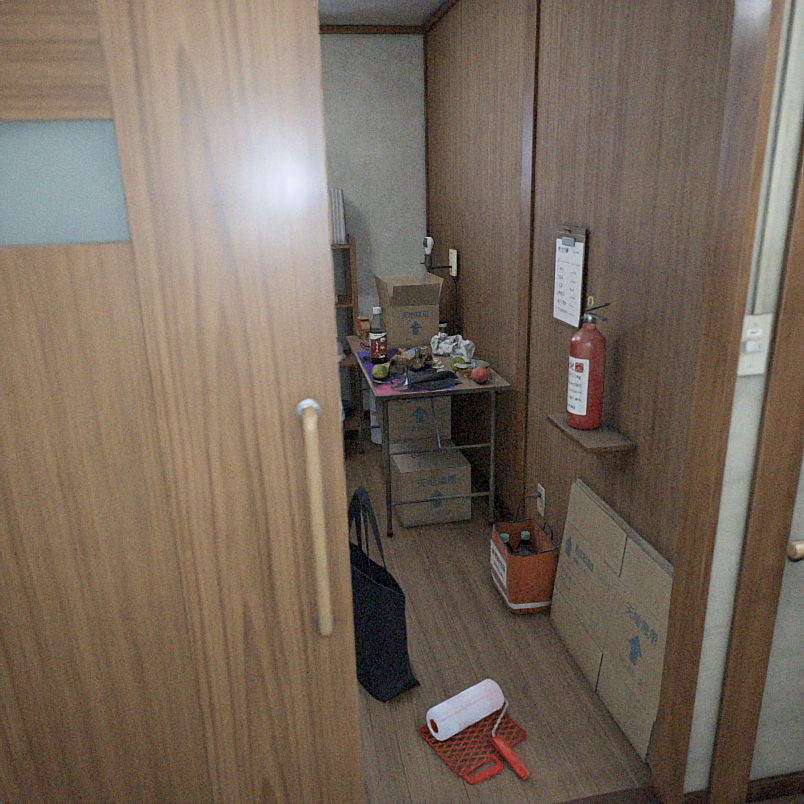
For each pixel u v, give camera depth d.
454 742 2.073
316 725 1.451
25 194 1.107
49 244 1.085
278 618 1.356
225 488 1.253
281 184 1.113
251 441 1.235
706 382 1.505
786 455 1.524
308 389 1.226
